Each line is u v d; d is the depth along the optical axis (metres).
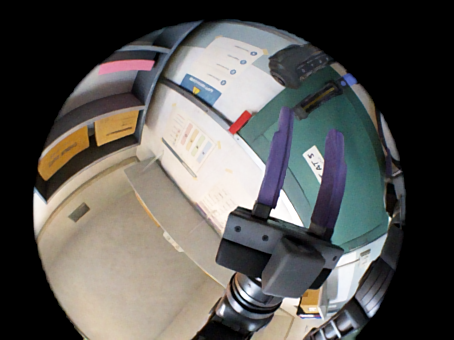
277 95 0.216
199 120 0.444
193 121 0.460
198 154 0.568
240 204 0.609
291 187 0.383
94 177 0.606
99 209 0.969
